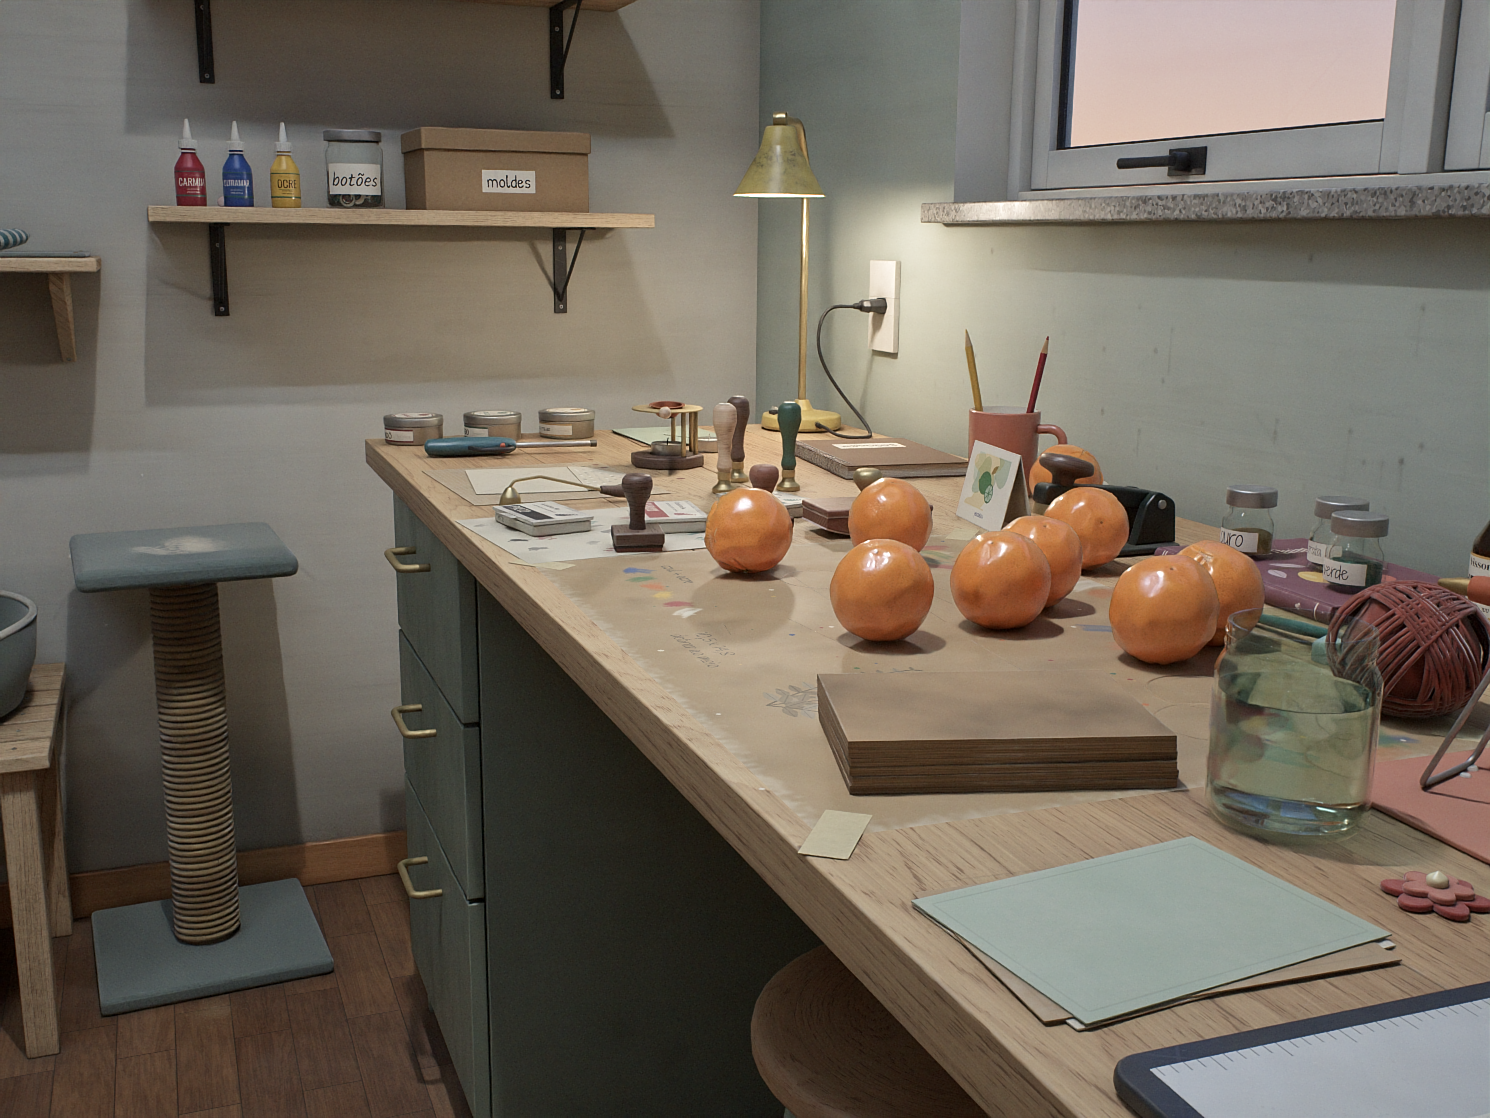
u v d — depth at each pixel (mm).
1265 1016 508
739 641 970
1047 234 1636
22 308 2044
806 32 2183
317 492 2240
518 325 2299
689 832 1600
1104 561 1173
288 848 2323
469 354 2281
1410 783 720
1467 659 792
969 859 634
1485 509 1118
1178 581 899
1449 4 1213
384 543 2292
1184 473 1445
